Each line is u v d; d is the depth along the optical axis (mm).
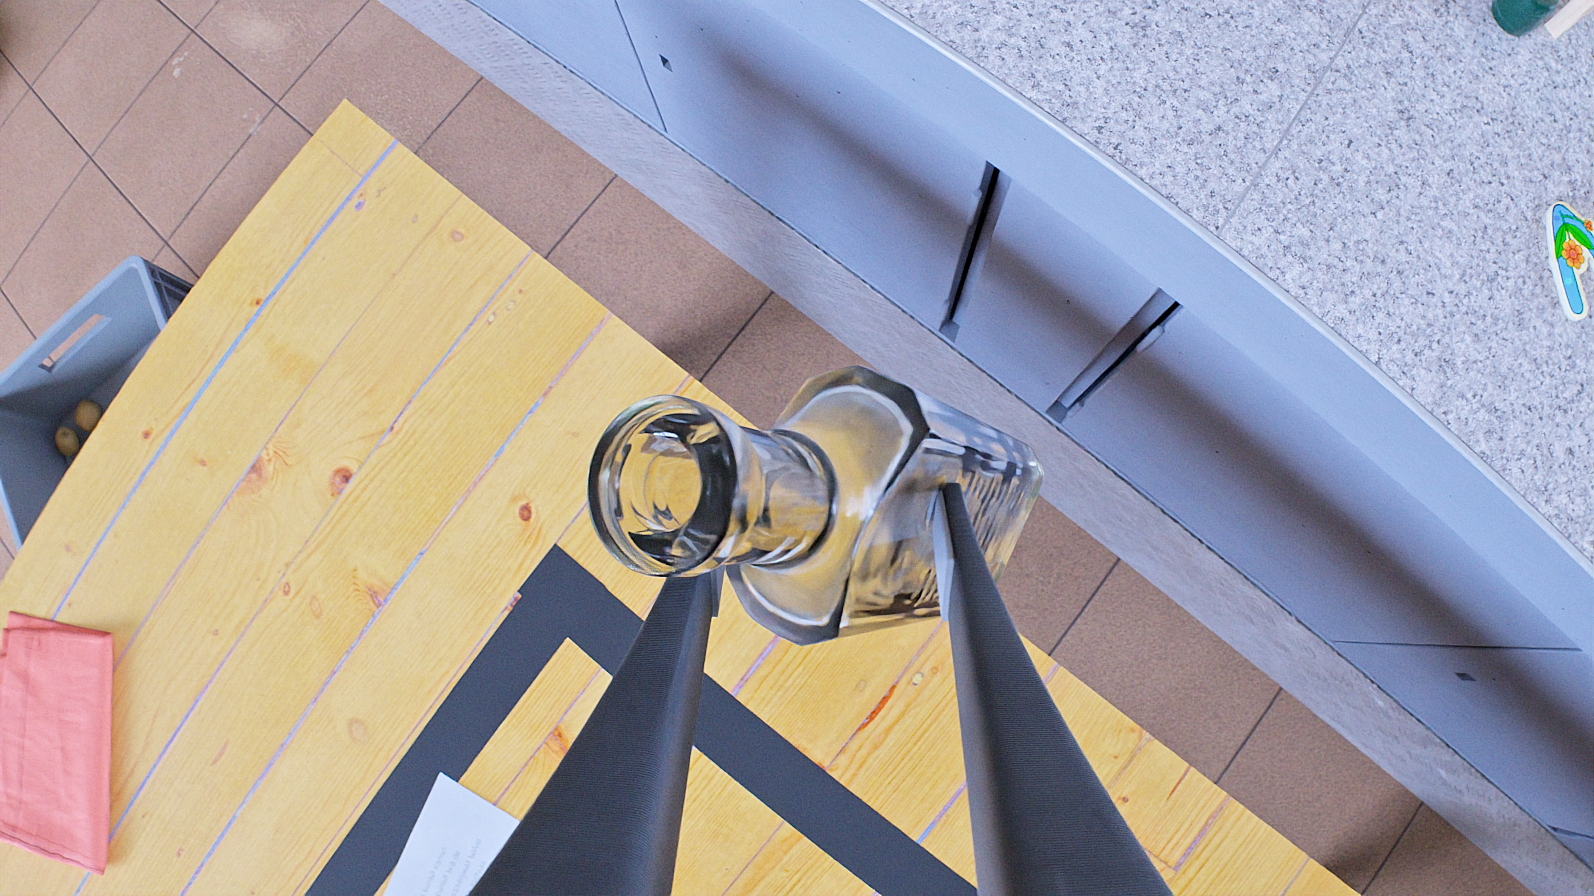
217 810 523
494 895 96
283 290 579
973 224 736
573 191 1416
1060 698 523
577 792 111
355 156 594
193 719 533
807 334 1367
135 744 531
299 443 562
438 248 580
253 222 589
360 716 532
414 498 553
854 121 698
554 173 1422
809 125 763
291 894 514
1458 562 589
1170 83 474
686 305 1379
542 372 564
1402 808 1222
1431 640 733
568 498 551
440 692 533
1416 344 447
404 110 1453
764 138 860
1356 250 456
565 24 949
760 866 512
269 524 553
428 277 577
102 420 569
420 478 555
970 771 131
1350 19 479
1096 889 98
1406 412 450
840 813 516
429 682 535
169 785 526
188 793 525
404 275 578
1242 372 607
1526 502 431
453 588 544
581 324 568
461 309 572
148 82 1493
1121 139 469
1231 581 1019
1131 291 626
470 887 513
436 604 542
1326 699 1145
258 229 588
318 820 522
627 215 1406
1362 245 456
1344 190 462
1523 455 435
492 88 1453
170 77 1491
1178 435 780
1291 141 467
